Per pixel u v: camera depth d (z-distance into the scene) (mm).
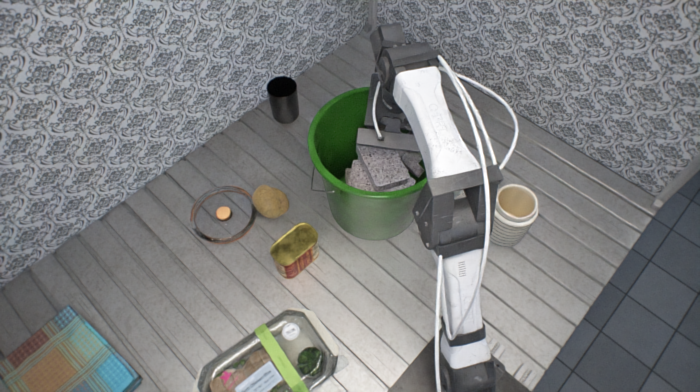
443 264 681
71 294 1006
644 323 1825
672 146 1027
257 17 1103
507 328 966
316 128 943
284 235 989
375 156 941
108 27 851
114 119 976
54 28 784
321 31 1308
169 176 1182
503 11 1114
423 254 1055
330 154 1061
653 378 1718
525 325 970
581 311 985
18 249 991
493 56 1217
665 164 1065
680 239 2016
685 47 888
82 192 1026
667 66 931
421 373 885
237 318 978
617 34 961
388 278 1024
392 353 952
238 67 1153
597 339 1792
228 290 1010
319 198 1133
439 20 1269
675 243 2006
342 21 1352
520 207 1070
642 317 1837
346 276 1027
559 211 1113
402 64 705
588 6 967
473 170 623
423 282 1019
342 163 1128
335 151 1076
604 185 1153
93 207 1074
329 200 1024
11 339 956
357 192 859
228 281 1021
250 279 1024
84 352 928
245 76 1190
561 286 1027
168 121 1089
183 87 1062
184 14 952
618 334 1802
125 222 1099
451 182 616
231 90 1182
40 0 744
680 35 881
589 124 1141
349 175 1012
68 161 954
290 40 1235
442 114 670
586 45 1022
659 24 895
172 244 1068
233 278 1038
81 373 911
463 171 629
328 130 1008
